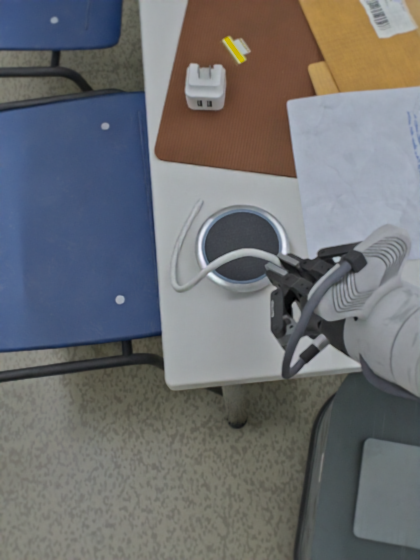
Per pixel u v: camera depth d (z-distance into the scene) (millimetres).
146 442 1411
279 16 860
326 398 1428
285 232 747
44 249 1073
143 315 1030
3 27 1218
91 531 1356
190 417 1425
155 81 837
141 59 1728
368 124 797
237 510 1360
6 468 1403
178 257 759
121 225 1083
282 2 867
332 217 761
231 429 1414
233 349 722
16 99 1702
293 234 763
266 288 743
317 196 772
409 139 792
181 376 714
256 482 1377
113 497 1376
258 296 740
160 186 789
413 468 1077
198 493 1373
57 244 1075
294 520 1350
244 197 780
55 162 1124
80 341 1019
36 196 1105
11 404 1447
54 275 1057
